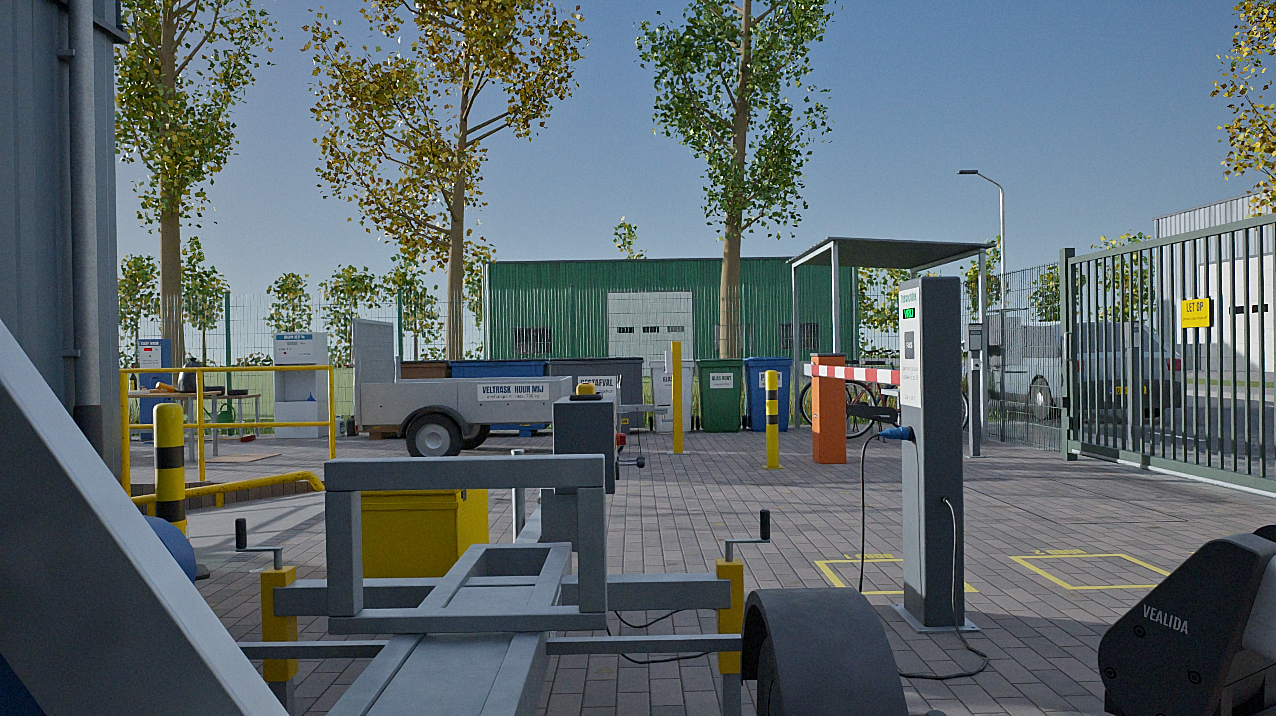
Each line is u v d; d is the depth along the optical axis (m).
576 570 4.137
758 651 1.892
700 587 2.241
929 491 3.156
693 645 1.866
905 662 2.837
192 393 8.927
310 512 5.912
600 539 1.777
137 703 0.534
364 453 9.391
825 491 6.330
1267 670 0.470
